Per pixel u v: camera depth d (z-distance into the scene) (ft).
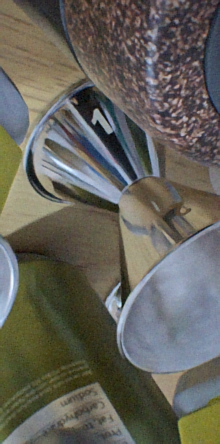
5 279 0.819
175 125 0.516
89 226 1.224
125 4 0.478
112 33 0.494
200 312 1.061
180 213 0.943
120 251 0.997
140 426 1.007
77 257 1.253
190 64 0.491
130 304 0.912
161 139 0.536
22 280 1.126
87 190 1.068
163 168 1.071
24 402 1.031
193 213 0.934
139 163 1.048
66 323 1.089
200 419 0.407
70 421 1.004
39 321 1.086
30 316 1.090
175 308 1.057
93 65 0.534
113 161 1.047
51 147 1.068
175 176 1.238
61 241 1.218
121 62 0.500
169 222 0.938
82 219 1.209
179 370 1.032
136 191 1.023
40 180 1.107
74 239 1.227
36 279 1.129
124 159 1.046
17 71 1.010
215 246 1.064
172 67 0.487
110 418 1.006
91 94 1.058
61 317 1.094
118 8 0.483
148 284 1.054
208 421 0.404
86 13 0.508
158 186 1.012
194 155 0.542
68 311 1.105
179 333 1.048
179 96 0.502
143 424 1.010
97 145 1.050
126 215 1.010
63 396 1.023
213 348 1.052
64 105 1.060
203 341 1.052
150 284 1.055
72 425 1.001
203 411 0.408
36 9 0.569
